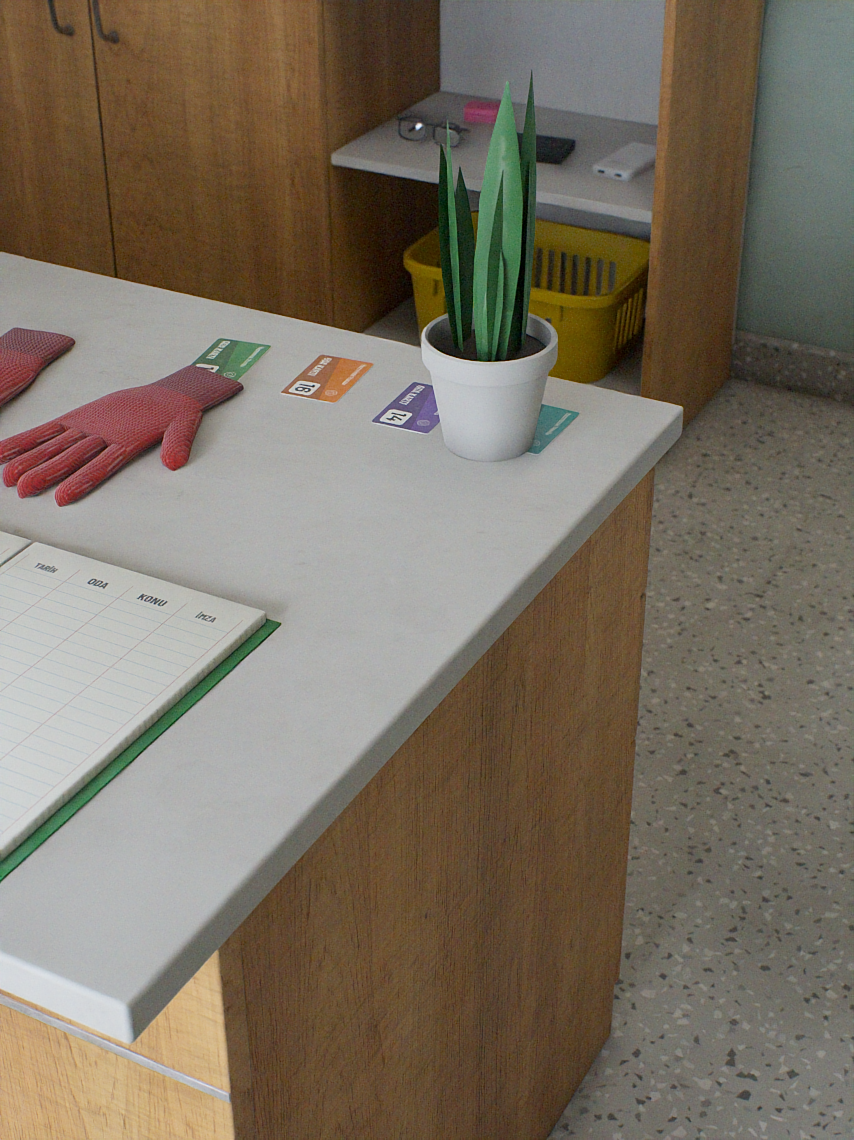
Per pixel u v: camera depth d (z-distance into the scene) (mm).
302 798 1135
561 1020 1795
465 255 1473
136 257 3321
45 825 1111
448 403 1479
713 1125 1871
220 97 3067
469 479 1479
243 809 1126
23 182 3366
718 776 2355
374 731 1193
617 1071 1933
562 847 1660
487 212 1390
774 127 3087
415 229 3383
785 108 3063
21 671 1231
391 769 1271
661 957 2077
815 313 3212
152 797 1137
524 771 1517
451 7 3244
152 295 1794
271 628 1292
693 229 2947
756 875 2194
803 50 3002
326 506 1442
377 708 1215
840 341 3214
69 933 1034
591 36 3144
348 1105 1356
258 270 3201
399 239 3337
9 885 1068
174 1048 1177
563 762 1602
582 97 3206
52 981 1007
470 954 1511
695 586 2741
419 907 1383
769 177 3134
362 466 1498
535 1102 1786
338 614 1311
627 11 3092
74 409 1551
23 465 1469
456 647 1276
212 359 1668
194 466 1499
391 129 3147
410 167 2985
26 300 1785
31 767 1143
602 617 1597
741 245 3196
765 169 3130
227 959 1121
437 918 1423
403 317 3358
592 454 1514
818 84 3017
